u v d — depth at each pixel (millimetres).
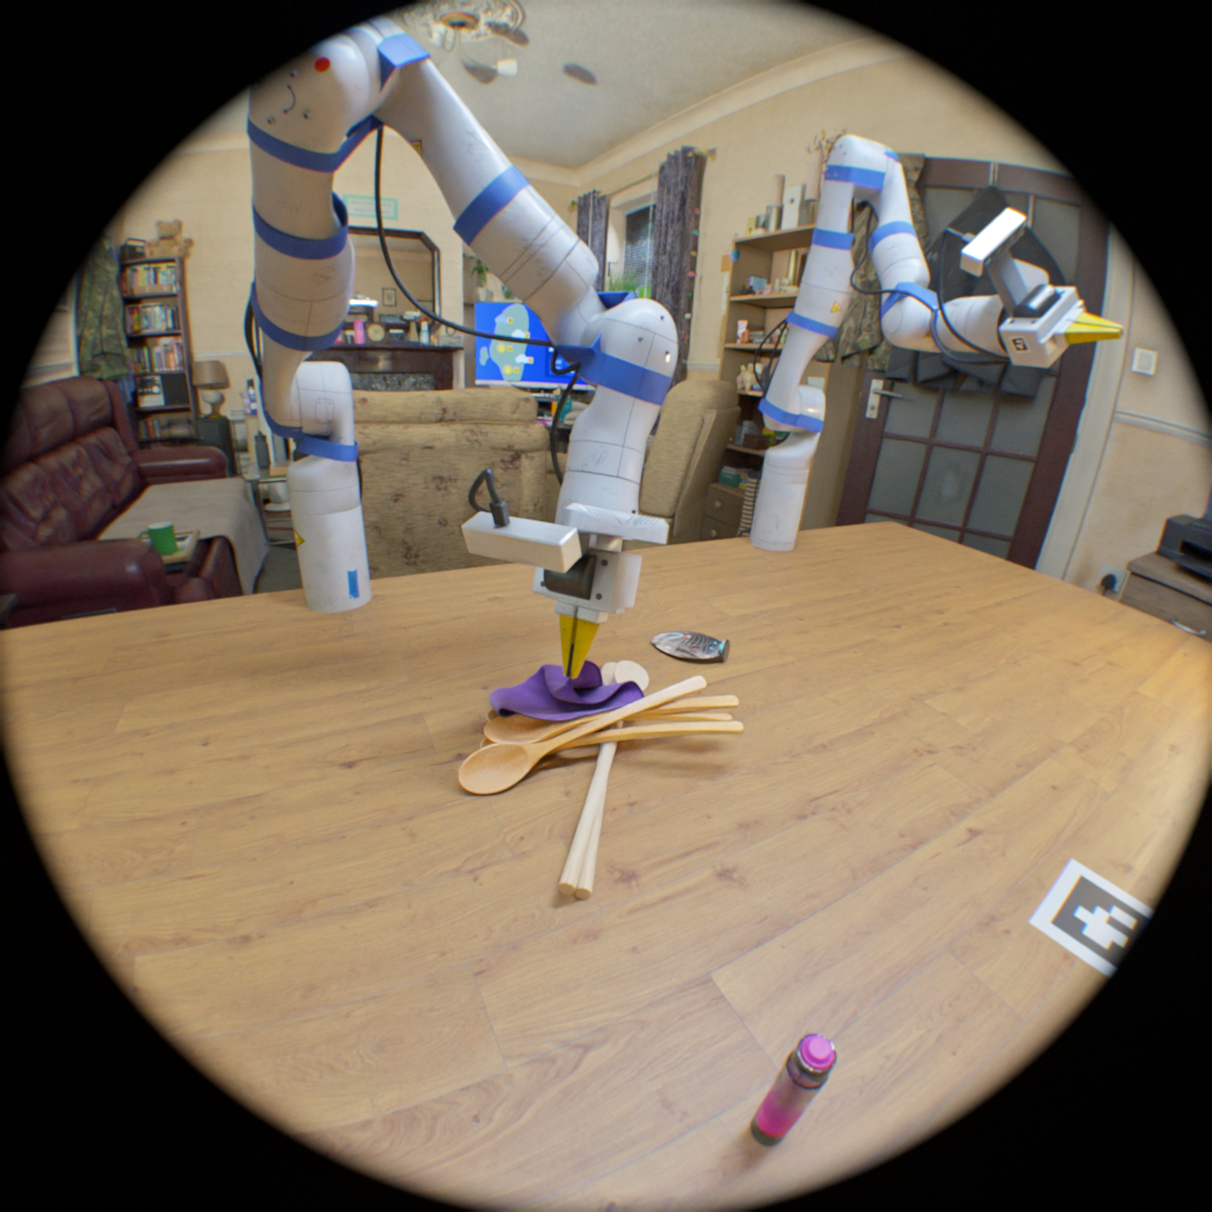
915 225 1864
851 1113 240
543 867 388
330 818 412
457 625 733
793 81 2555
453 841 403
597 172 4389
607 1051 273
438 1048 267
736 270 2867
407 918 340
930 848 415
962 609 891
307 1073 243
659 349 446
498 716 512
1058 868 390
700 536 3465
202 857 362
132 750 454
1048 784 486
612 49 2495
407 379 4206
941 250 564
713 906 364
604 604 473
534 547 383
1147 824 426
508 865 387
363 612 752
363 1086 242
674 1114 244
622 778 479
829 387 2477
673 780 480
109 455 2299
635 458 475
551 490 2964
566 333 472
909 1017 289
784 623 799
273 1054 248
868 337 2071
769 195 2906
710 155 3196
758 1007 299
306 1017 272
